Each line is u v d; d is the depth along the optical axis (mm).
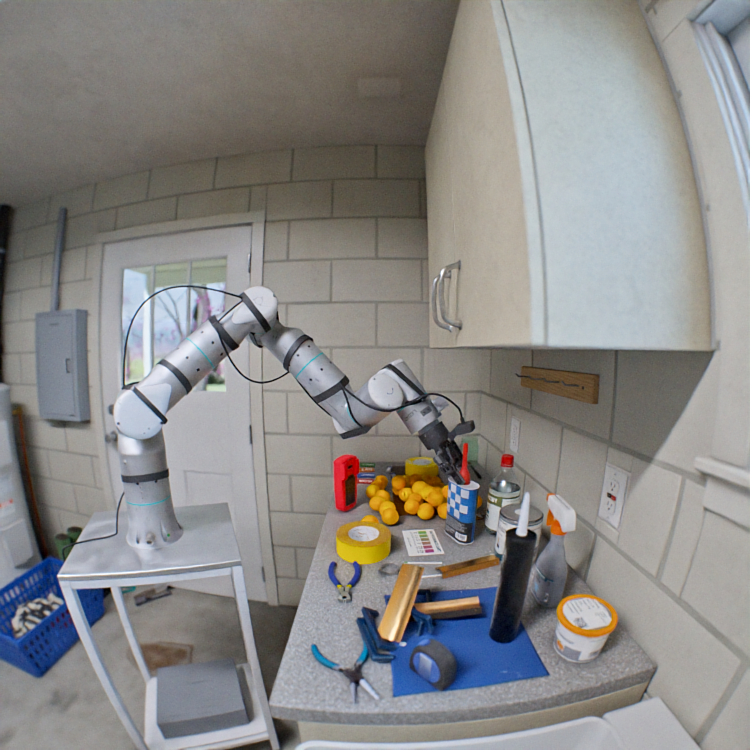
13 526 1230
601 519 607
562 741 311
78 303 1575
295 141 1438
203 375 793
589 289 356
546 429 898
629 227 349
